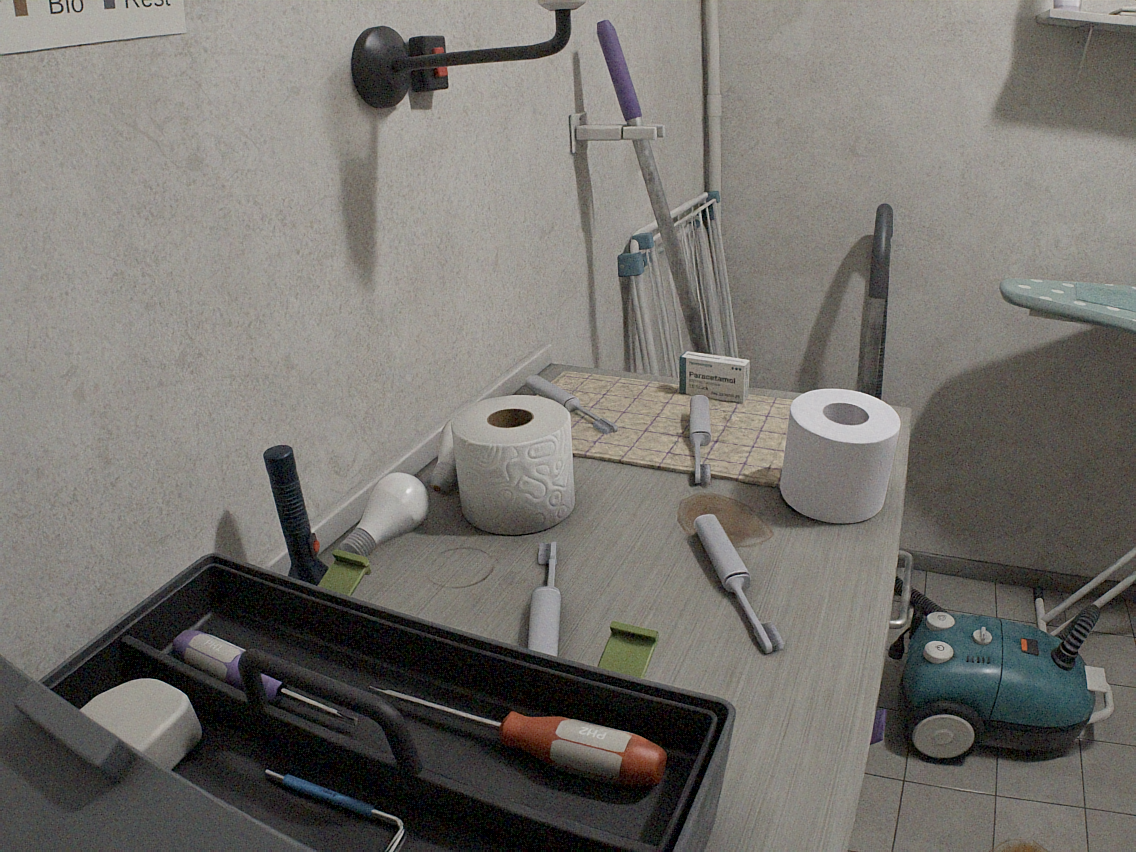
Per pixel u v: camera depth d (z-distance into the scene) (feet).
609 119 4.181
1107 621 5.708
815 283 6.123
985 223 5.331
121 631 1.558
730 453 2.852
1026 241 5.239
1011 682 4.422
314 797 1.299
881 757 4.849
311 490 2.414
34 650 1.528
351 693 1.213
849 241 5.862
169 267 1.790
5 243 1.362
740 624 2.018
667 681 1.846
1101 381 5.368
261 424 2.174
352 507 2.537
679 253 3.862
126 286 1.679
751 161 5.926
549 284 3.785
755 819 1.453
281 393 2.234
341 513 2.487
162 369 1.819
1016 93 4.822
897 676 5.541
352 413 2.555
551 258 3.765
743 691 1.793
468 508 2.508
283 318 2.196
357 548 2.314
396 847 1.189
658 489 2.679
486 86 2.993
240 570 1.792
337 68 2.207
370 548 2.352
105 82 1.502
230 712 1.438
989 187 5.207
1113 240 4.913
